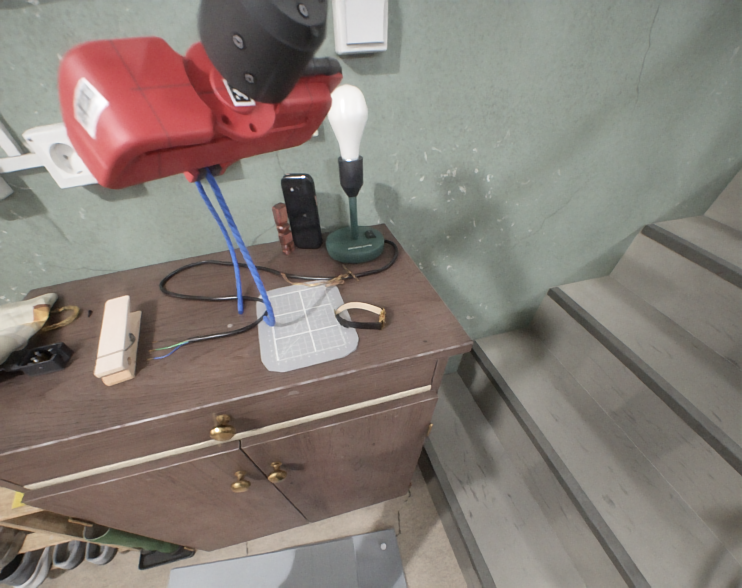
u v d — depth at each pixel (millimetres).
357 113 364
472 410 1062
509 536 796
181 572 253
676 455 666
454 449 970
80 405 337
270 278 491
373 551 932
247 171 483
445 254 726
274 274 499
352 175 427
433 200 610
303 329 402
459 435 1001
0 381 367
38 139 351
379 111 467
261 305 440
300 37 136
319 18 137
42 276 511
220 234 548
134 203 471
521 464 886
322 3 138
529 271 852
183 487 495
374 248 500
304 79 209
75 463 393
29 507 572
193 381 354
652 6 439
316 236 525
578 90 513
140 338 409
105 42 139
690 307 765
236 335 404
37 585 833
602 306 862
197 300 461
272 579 248
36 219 446
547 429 806
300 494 683
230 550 957
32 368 361
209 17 135
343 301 442
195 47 173
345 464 610
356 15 349
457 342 378
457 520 829
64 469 397
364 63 416
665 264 799
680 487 670
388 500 1044
